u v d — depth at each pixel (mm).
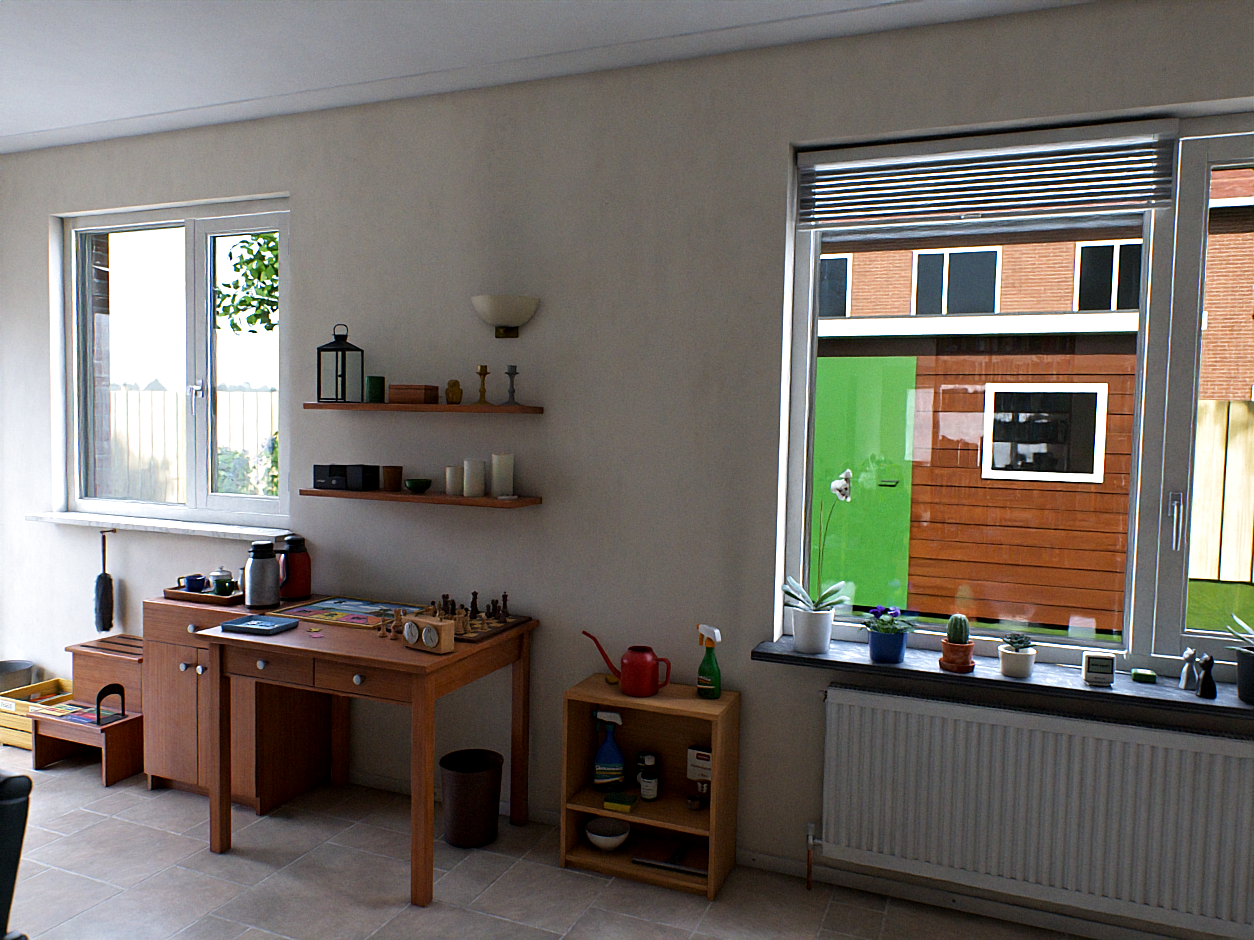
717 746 2704
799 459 2976
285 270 3677
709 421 2952
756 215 2864
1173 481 2576
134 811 3268
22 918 2564
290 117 3545
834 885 2848
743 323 2895
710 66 2899
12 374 4227
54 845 2999
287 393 3701
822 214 2873
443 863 2933
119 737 3511
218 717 2938
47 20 2745
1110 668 2474
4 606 4321
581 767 3006
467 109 3243
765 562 2902
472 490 3142
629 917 2636
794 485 2987
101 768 3655
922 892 2750
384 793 3471
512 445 3234
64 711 3611
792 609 2807
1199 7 2391
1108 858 2467
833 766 2736
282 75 3148
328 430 3542
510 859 2970
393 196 3379
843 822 2732
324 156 3492
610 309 3067
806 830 2890
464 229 3270
